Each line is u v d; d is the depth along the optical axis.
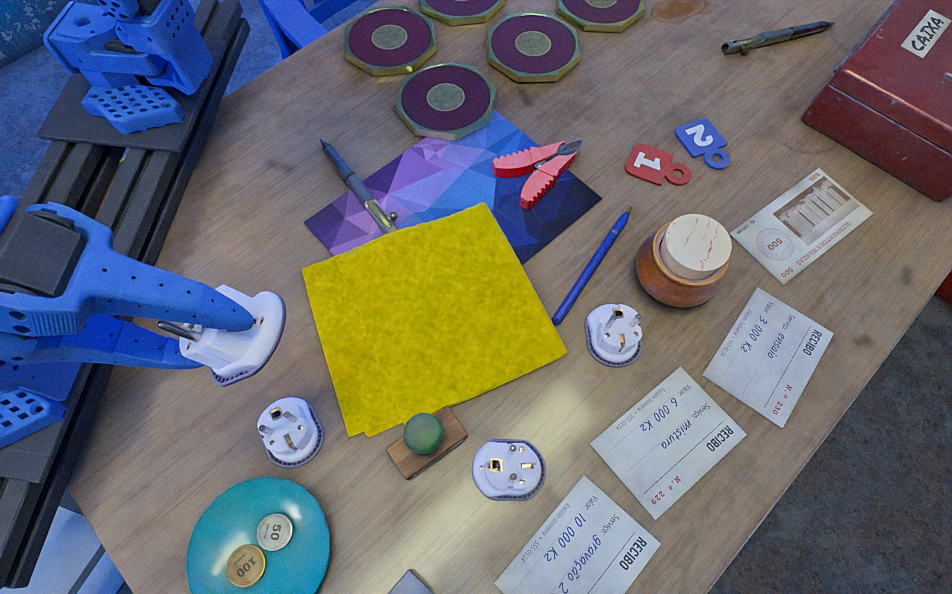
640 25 0.616
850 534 1.217
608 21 0.607
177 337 0.464
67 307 0.195
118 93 0.493
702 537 0.398
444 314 0.461
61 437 0.388
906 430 1.311
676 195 0.521
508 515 0.405
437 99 0.559
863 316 0.469
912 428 1.313
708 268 0.419
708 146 0.541
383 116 0.562
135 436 0.429
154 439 0.429
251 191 0.525
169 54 0.440
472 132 0.550
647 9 0.627
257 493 0.403
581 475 0.417
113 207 0.470
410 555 0.394
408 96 0.562
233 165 0.537
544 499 0.410
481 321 0.460
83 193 0.505
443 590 0.385
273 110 0.566
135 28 0.412
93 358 0.245
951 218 0.510
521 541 0.398
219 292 0.233
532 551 0.394
